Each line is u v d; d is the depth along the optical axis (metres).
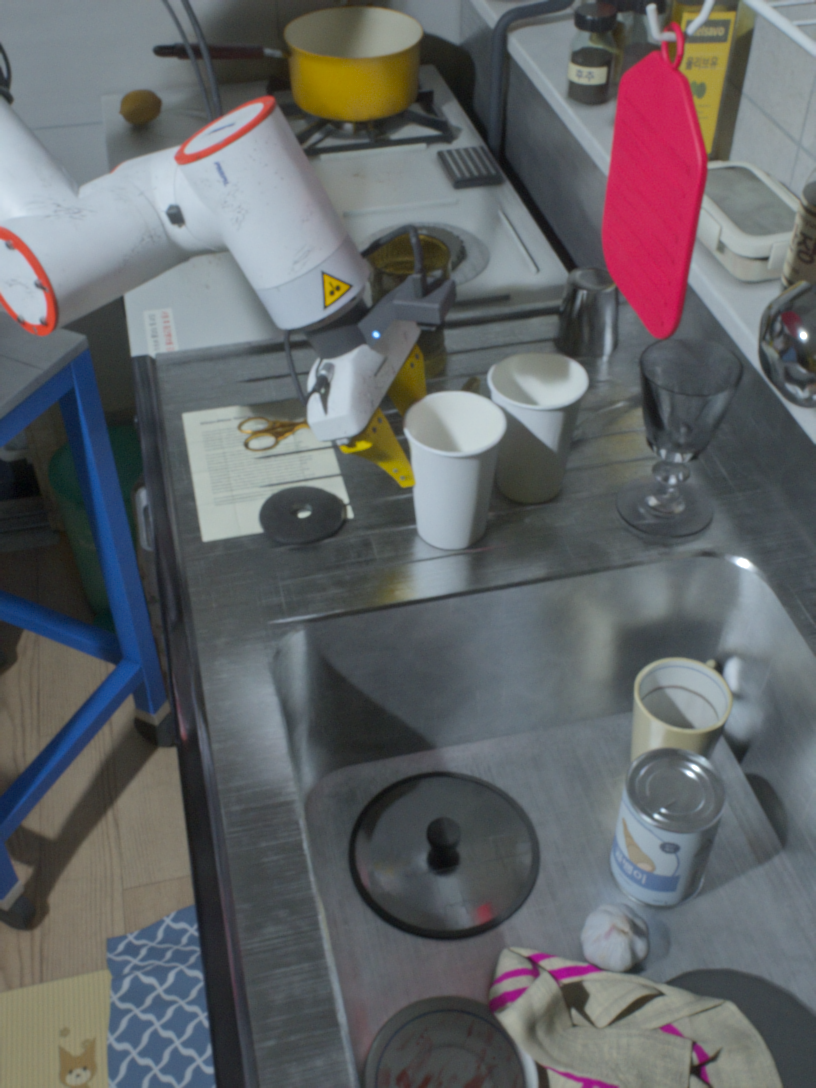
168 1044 1.512
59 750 1.613
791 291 0.770
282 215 0.804
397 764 1.041
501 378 0.985
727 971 0.911
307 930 0.726
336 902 0.946
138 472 1.902
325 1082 0.660
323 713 0.987
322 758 1.020
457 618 0.953
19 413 1.314
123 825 1.770
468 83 1.747
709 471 1.043
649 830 0.884
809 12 1.040
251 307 1.279
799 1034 0.876
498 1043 0.853
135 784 1.823
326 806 1.012
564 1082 0.830
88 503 1.526
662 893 0.929
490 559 0.963
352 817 1.008
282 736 0.833
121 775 1.835
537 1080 0.823
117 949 1.616
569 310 1.151
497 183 1.479
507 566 0.957
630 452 1.062
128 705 1.935
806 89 1.063
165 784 1.823
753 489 1.025
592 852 0.982
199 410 1.110
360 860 0.974
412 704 1.009
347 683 0.973
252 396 1.126
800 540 0.978
